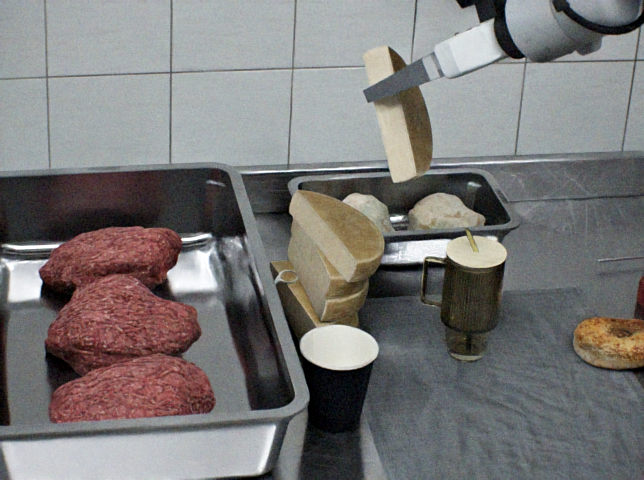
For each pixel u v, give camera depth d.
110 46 1.913
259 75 1.969
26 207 1.887
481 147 2.079
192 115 1.979
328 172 2.016
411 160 1.569
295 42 1.957
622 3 1.391
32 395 1.648
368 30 1.966
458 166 2.047
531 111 2.066
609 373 1.742
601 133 2.103
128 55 1.923
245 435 1.499
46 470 1.483
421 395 1.688
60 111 1.943
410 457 1.593
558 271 1.935
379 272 1.912
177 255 1.837
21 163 1.967
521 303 1.863
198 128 1.990
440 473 1.572
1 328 1.746
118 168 1.899
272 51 1.956
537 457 1.602
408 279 1.901
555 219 2.052
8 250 1.894
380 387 1.698
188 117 1.979
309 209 1.736
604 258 1.969
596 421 1.661
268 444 1.513
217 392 1.671
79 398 1.542
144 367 1.571
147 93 1.953
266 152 2.024
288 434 1.619
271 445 1.516
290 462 1.578
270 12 1.930
